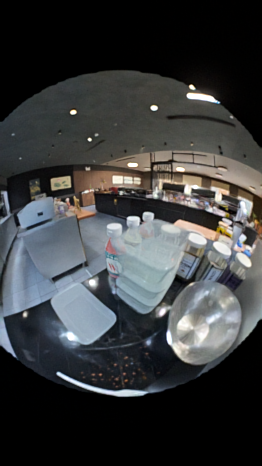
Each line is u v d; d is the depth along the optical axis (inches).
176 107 18.63
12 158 45.80
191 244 10.57
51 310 8.10
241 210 19.61
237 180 98.29
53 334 5.26
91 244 86.99
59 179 180.59
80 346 4.88
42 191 163.78
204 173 184.62
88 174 226.51
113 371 2.43
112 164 243.22
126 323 7.92
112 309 9.56
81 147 102.26
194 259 10.37
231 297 4.61
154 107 25.78
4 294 25.31
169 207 88.31
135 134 75.24
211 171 141.80
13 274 43.58
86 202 233.35
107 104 25.61
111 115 40.17
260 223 78.11
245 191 111.13
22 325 4.16
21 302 28.13
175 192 82.89
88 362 3.19
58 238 43.03
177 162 112.62
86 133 66.10
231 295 4.73
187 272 11.51
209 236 27.95
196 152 84.47
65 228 44.33
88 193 228.37
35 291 38.61
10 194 108.70
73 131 55.78
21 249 73.93
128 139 89.73
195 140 55.13
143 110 31.82
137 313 8.99
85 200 229.57
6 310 16.95
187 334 5.15
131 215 130.37
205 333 4.15
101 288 12.32
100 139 86.39
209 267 9.00
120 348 5.17
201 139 47.46
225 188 169.94
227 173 100.31
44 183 160.21
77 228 49.09
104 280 13.60
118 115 40.56
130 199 121.18
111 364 3.30
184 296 8.11
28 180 130.24
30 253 33.82
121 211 140.04
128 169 311.22
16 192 118.70
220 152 49.16
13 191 112.20
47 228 37.72
